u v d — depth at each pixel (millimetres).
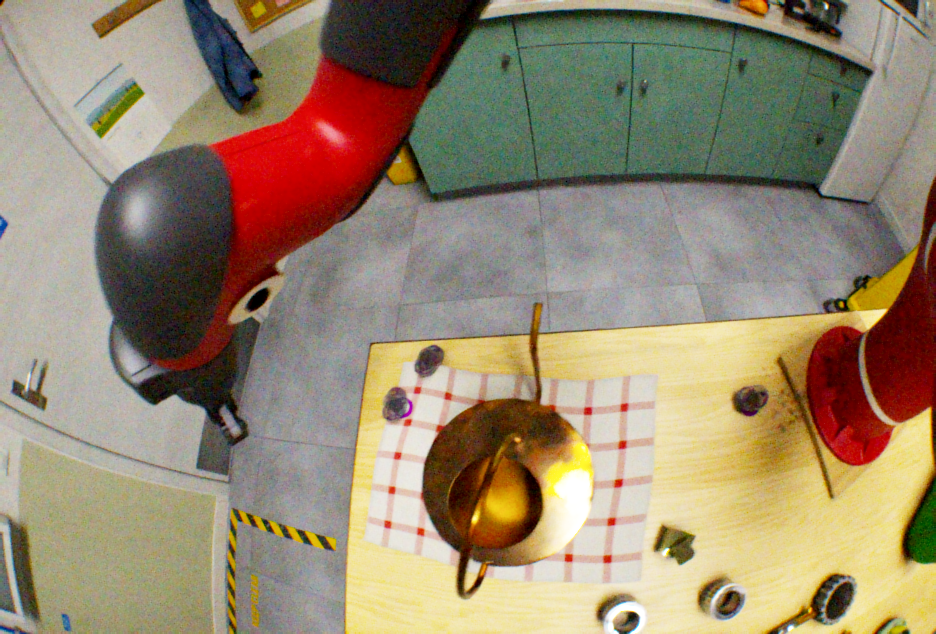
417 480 414
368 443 450
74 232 592
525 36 908
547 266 1400
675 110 1083
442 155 1397
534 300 1342
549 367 447
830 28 553
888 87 501
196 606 824
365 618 337
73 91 408
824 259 1114
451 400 453
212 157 125
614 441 386
